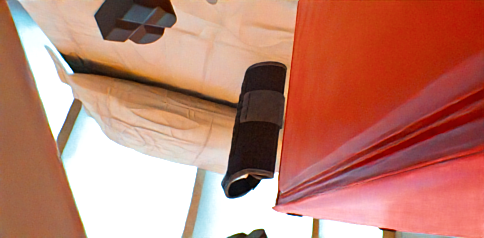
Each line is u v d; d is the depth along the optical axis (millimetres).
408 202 58
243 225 1170
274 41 417
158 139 668
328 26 130
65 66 1173
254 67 481
